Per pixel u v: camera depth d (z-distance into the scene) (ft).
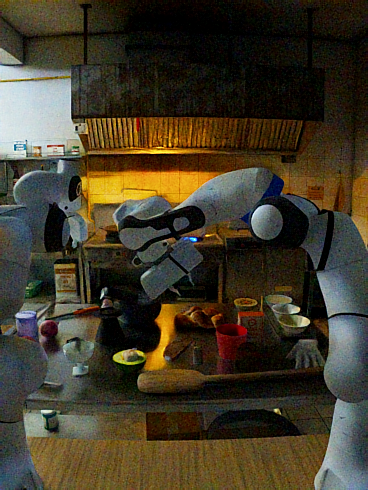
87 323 5.138
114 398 3.394
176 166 13.072
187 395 3.457
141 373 3.853
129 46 10.205
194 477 2.671
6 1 9.183
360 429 2.208
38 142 12.775
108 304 5.615
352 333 2.116
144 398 3.404
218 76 10.068
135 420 6.112
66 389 3.515
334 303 2.256
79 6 9.799
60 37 12.078
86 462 2.807
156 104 10.177
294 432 4.485
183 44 10.310
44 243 2.746
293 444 3.002
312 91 10.193
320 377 3.701
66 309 5.651
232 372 3.866
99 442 3.052
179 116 10.250
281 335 4.733
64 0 9.364
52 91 12.441
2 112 12.523
